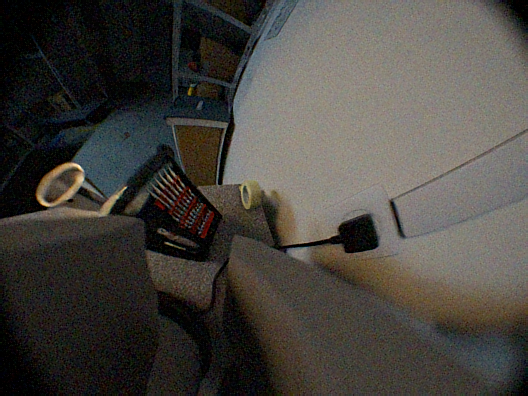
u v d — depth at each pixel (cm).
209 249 12.7
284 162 19.1
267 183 25.0
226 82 36.0
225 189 18.9
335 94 8.2
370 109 6.0
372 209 8.1
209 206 12.9
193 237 10.9
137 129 45.6
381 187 7.2
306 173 15.5
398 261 6.1
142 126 50.6
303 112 13.1
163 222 6.5
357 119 7.6
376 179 8.0
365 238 7.2
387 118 5.1
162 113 72.9
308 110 12.3
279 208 22.5
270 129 20.9
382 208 7.3
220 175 103.7
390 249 6.5
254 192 16.3
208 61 25.1
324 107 10.2
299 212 18.0
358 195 9.2
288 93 14.2
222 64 24.8
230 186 19.8
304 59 8.4
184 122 28.2
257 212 21.2
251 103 27.6
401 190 6.0
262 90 20.9
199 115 30.8
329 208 12.4
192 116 28.3
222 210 17.1
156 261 7.5
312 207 15.7
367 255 8.6
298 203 17.9
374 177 8.1
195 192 10.0
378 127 6.2
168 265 8.5
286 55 10.5
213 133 44.5
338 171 11.4
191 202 9.4
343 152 10.3
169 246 6.6
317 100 10.5
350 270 11.1
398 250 5.8
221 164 92.6
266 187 25.6
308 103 11.9
